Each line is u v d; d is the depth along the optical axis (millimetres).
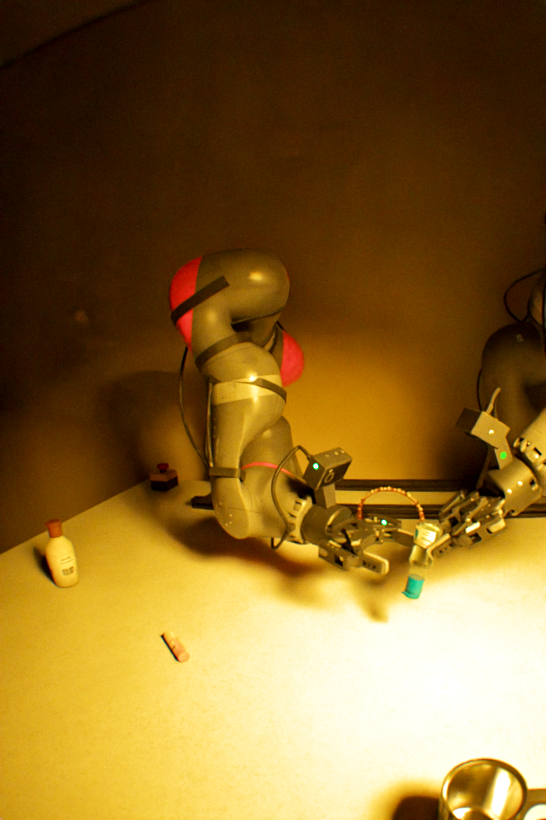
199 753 357
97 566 782
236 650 548
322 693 461
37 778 279
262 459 1110
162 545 900
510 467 530
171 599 680
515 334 956
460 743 360
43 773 288
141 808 274
